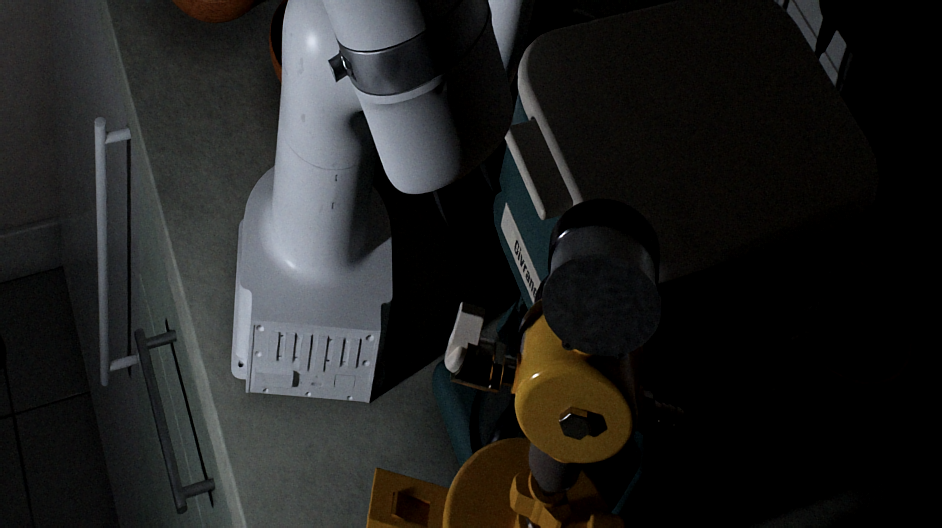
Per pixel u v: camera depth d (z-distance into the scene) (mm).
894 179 1225
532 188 868
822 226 887
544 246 915
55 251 2266
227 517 1173
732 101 929
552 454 763
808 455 1176
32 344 2207
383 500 843
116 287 1697
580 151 884
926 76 1170
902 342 1140
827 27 1196
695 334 904
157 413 1234
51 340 2216
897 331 1151
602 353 716
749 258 879
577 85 916
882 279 1163
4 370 2176
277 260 1108
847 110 942
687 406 961
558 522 800
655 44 949
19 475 2080
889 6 1162
